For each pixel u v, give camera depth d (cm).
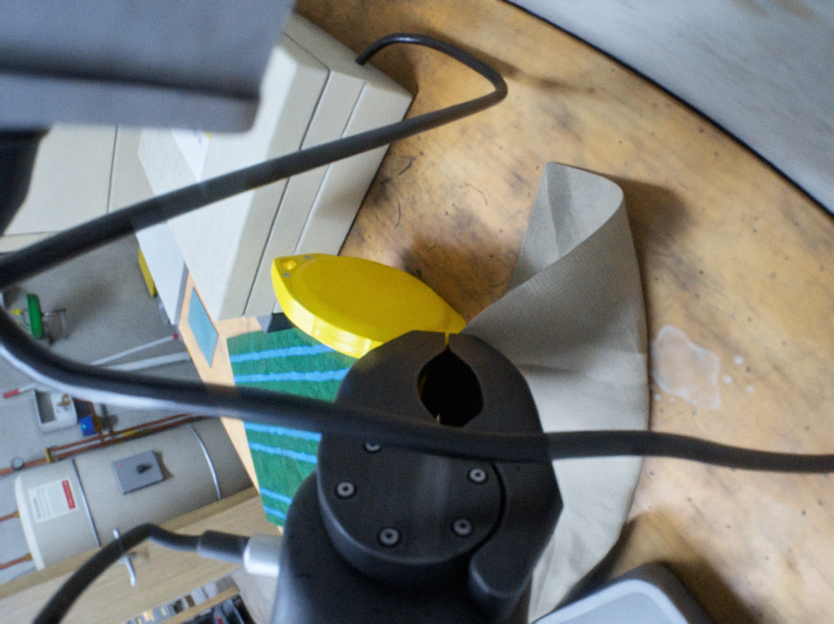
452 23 25.4
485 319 19.3
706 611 19.9
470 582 8.4
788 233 15.9
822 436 15.8
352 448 11.1
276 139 23.7
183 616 310.9
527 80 22.8
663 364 20.4
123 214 9.1
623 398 19.7
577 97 21.2
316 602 8.5
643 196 19.9
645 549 22.0
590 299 18.4
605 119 20.4
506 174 24.8
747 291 17.4
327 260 27.5
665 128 18.6
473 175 26.3
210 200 10.7
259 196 26.0
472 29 24.5
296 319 23.1
